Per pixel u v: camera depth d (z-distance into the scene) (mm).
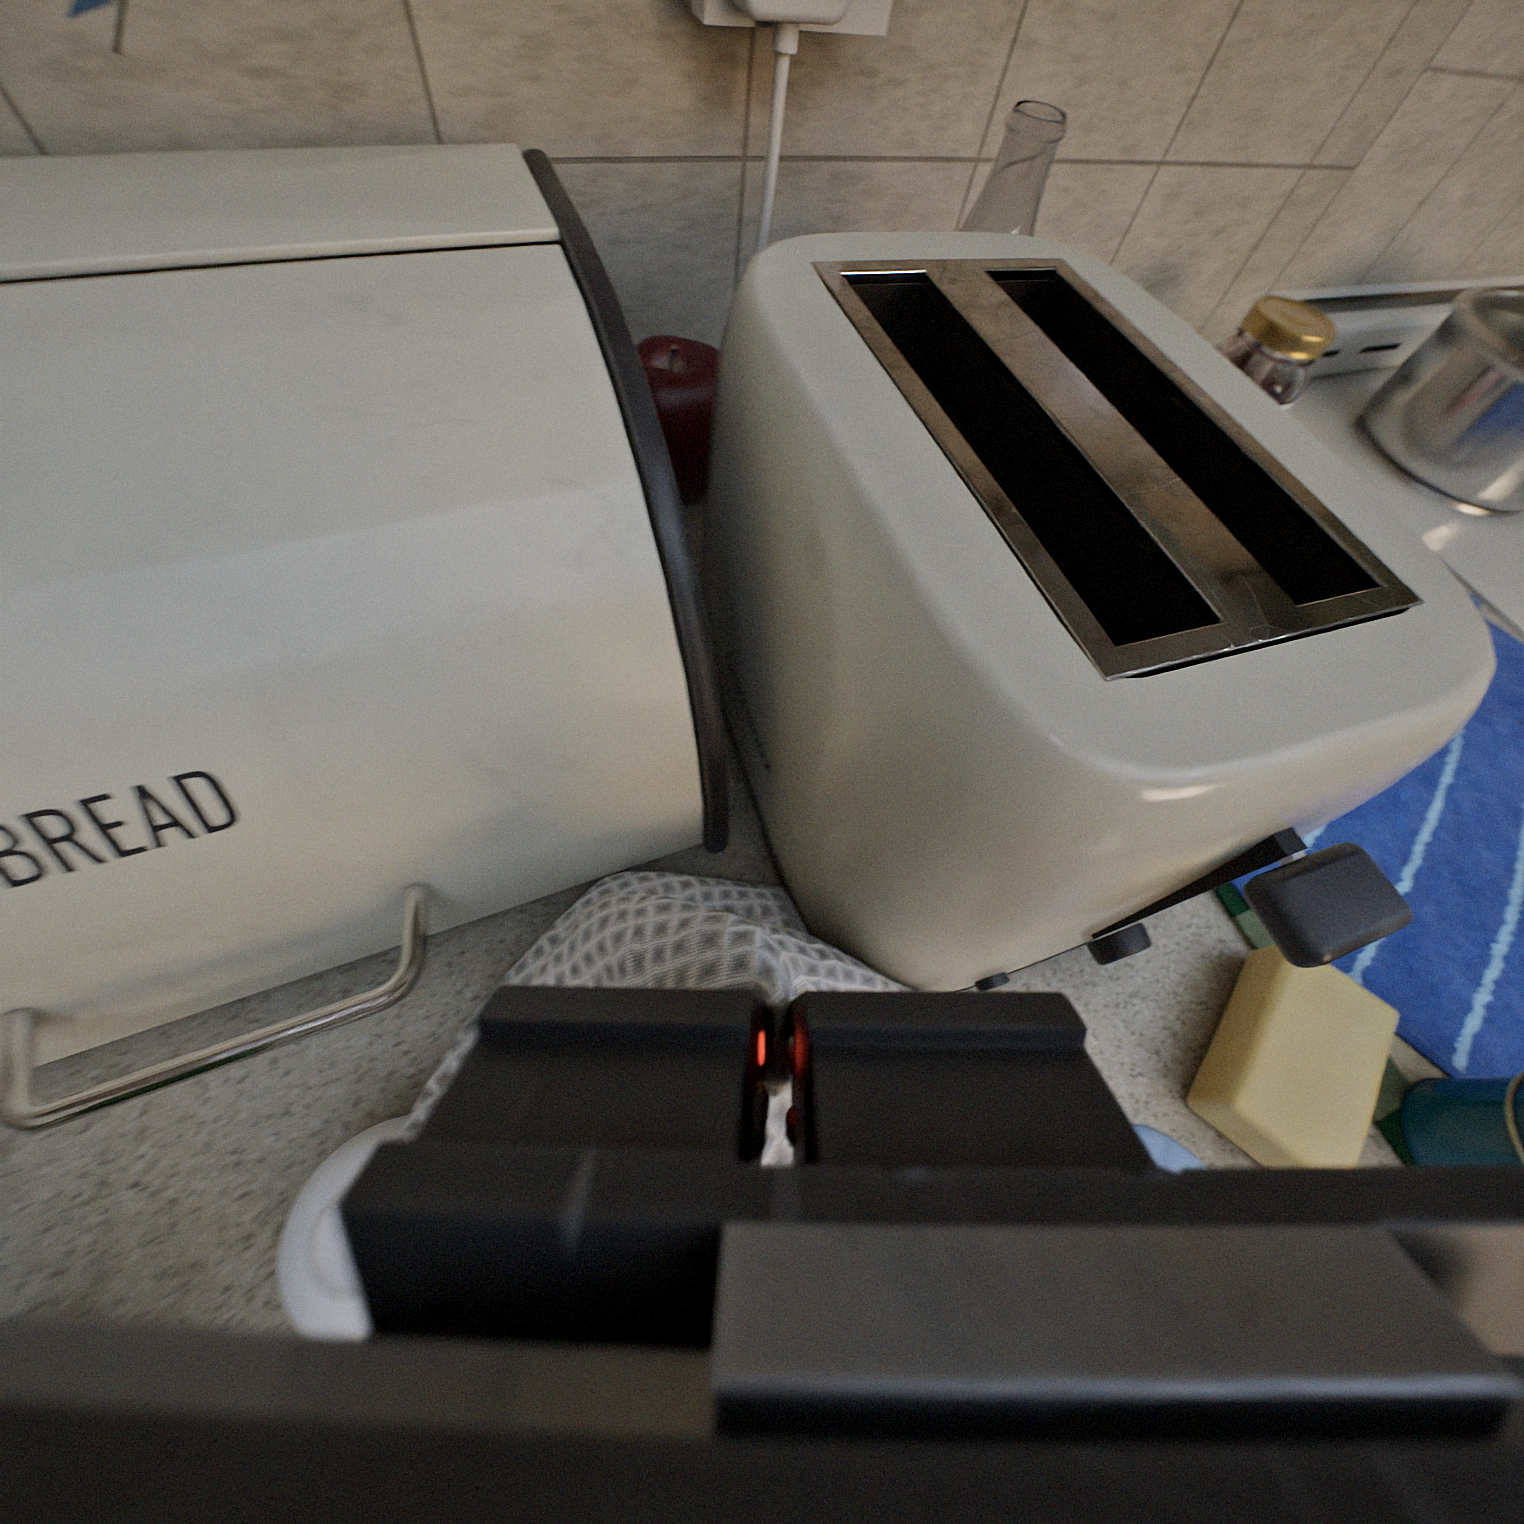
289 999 245
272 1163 218
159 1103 223
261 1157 219
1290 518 175
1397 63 416
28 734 159
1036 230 427
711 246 363
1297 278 551
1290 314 430
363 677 184
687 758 239
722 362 224
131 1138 217
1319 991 260
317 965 238
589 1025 57
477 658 194
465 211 215
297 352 180
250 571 170
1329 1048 249
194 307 179
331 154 227
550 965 187
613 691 213
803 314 192
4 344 163
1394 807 343
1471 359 488
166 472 165
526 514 192
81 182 199
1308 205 489
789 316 191
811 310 194
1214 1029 280
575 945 183
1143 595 163
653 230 346
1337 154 459
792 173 347
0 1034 185
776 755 246
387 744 192
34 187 194
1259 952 287
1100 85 364
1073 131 381
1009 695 127
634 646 211
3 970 180
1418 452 532
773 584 209
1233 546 157
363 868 210
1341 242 533
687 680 225
